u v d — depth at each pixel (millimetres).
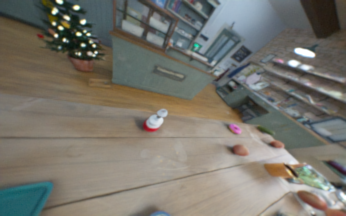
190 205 276
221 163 435
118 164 278
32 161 218
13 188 176
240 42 3016
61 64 1439
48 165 223
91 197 216
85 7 2029
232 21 2523
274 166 506
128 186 253
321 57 2101
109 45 2698
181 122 532
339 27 1947
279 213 370
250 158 546
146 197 251
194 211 270
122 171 270
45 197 183
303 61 2328
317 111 1971
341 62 1877
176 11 2067
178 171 332
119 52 1200
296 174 472
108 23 2290
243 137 691
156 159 332
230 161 466
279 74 2476
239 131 665
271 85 2760
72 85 1238
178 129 483
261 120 2232
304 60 2318
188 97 2217
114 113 400
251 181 429
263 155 623
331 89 1895
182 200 277
